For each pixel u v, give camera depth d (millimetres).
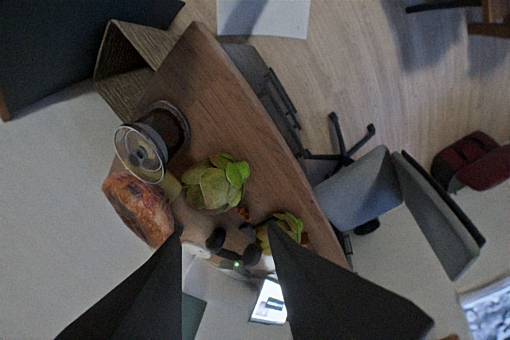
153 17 536
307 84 809
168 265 62
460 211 200
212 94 213
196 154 288
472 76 408
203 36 164
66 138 384
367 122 849
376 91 720
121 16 384
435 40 424
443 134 701
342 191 645
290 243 62
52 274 231
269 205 341
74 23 242
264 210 356
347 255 889
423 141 790
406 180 411
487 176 369
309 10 568
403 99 688
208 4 617
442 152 746
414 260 763
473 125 557
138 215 233
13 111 206
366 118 836
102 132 522
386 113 776
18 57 144
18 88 189
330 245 419
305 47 688
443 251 274
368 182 582
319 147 1042
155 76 204
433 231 318
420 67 544
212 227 458
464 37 326
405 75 606
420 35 450
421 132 760
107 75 520
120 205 276
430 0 266
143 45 412
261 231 301
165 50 511
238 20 650
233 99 213
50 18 165
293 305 53
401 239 934
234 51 349
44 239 246
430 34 421
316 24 603
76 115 431
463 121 583
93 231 391
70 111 410
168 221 294
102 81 511
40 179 280
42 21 151
